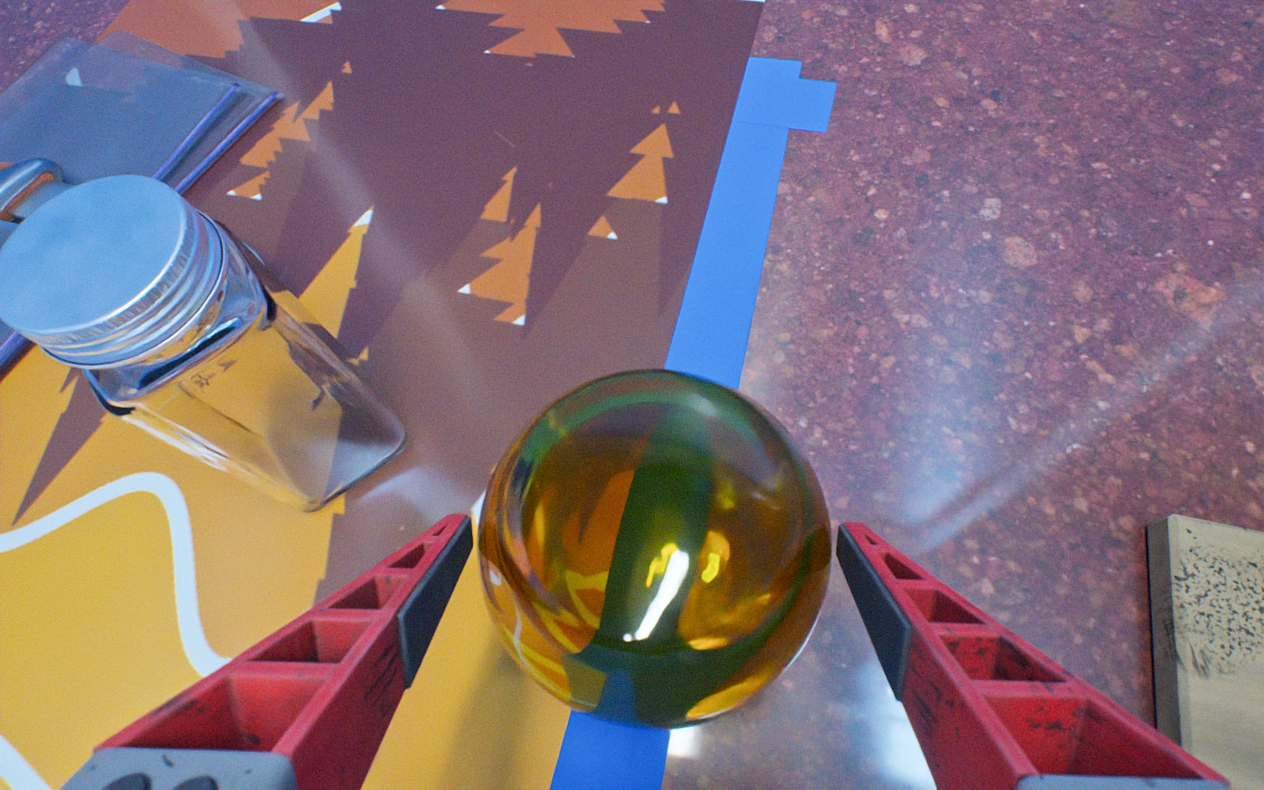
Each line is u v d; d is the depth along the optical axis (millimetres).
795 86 288
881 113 278
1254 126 259
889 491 210
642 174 273
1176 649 175
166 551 221
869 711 185
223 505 226
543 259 259
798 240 254
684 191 268
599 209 267
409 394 239
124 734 77
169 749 75
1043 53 285
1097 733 85
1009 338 229
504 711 192
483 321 249
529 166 280
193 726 84
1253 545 182
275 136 301
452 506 219
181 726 83
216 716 87
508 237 265
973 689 87
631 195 269
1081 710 86
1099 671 184
